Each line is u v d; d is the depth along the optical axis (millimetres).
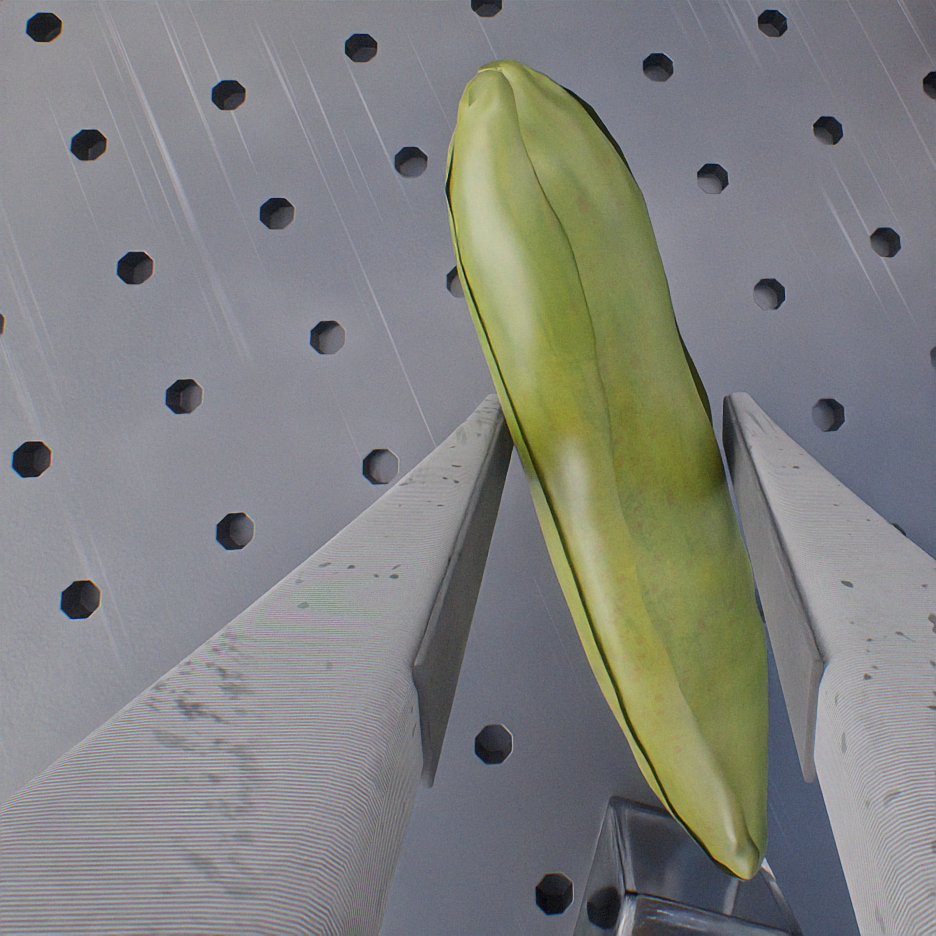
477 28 327
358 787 73
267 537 284
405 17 325
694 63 332
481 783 276
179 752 75
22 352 288
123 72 310
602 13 333
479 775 276
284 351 296
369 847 71
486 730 290
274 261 302
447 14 327
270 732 77
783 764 285
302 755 75
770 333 314
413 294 304
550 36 329
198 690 83
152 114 308
